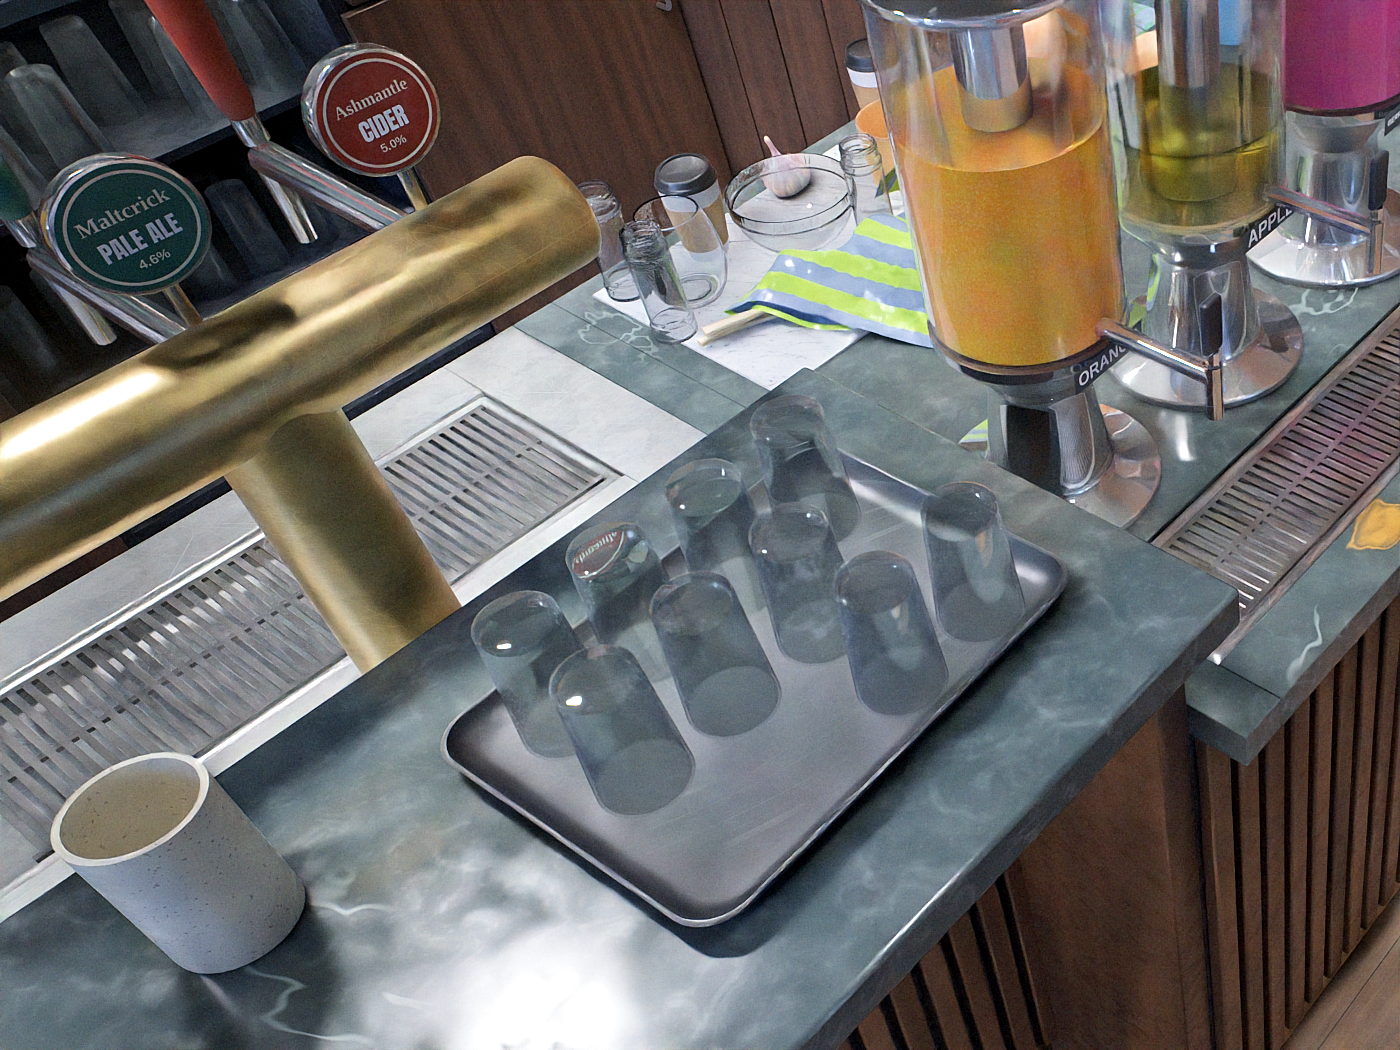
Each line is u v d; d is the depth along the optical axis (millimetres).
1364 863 1861
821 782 1001
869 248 1628
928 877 954
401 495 1491
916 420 1532
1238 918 1572
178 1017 918
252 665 1349
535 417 1561
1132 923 1525
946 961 1613
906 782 1004
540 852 982
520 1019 903
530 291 1113
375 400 2860
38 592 2531
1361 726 1606
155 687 1337
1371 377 1546
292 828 1005
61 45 2690
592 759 1024
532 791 1008
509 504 1514
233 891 904
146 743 1296
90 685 1378
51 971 944
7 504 908
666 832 981
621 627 1102
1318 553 1381
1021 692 1052
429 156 2727
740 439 1248
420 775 1029
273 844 997
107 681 1380
